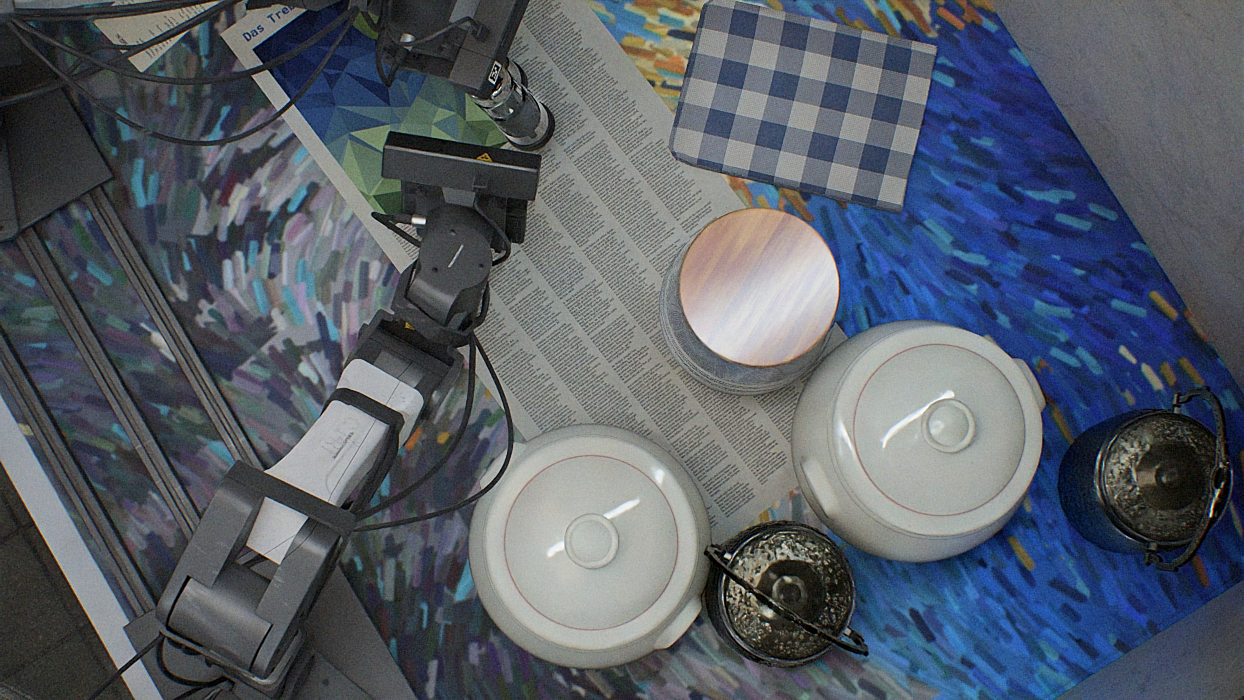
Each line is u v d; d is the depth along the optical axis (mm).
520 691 1787
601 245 1843
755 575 1660
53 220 1841
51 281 1816
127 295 1832
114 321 1829
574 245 1843
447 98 1861
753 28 1860
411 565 1801
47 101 1829
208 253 1838
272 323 1830
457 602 1797
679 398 1825
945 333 1629
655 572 1584
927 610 1802
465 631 1794
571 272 1840
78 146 1824
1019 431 1609
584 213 1847
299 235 1842
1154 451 1675
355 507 1377
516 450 1667
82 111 1855
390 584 1799
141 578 1778
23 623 2513
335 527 1354
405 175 1549
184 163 1850
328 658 1763
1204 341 1838
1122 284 1845
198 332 1828
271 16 1870
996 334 1837
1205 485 1674
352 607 1770
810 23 1861
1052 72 1830
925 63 1857
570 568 1576
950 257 1846
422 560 1802
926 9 1879
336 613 1769
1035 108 1867
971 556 1809
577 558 1557
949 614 1801
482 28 1529
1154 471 1667
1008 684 1793
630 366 1828
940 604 1802
